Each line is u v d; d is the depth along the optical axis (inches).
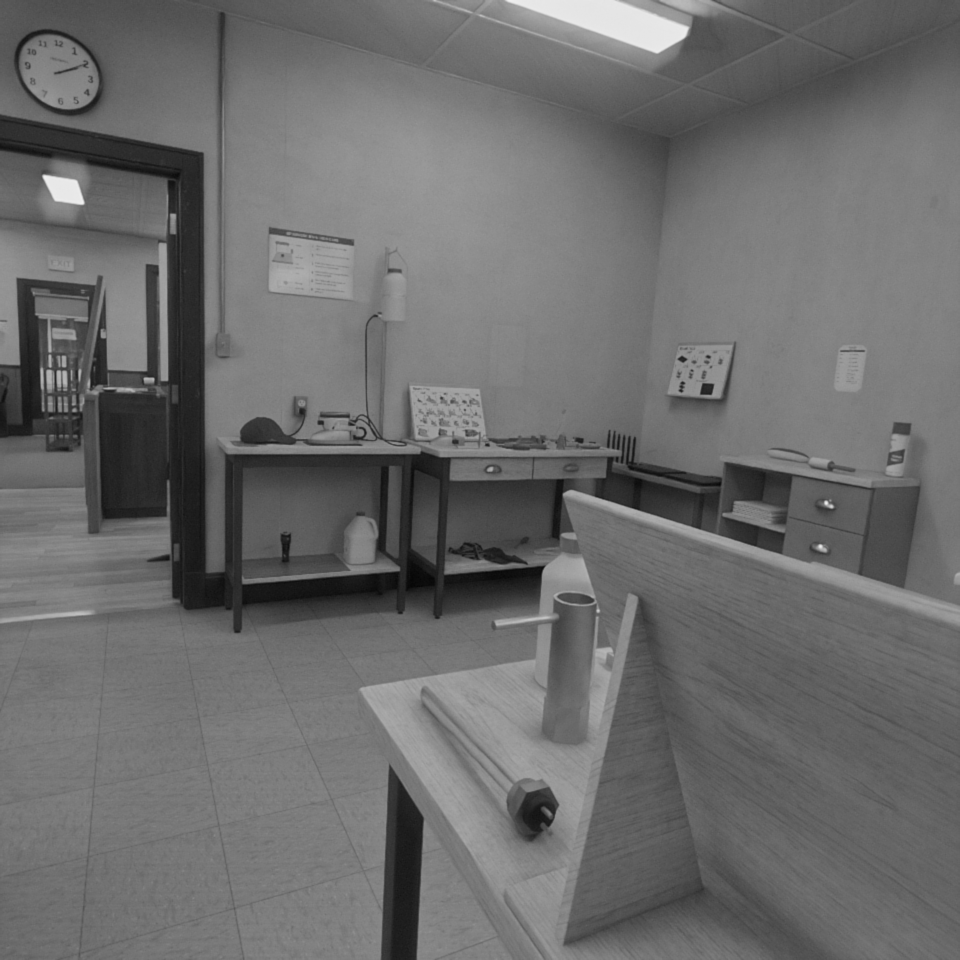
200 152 119.12
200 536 129.93
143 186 266.36
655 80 134.20
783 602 12.08
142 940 56.43
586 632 26.71
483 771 25.16
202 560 130.63
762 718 14.31
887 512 110.24
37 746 83.07
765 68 126.53
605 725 16.79
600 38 119.02
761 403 141.82
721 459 134.35
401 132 135.00
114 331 386.16
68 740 84.74
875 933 14.27
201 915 59.31
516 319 153.52
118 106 113.21
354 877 64.76
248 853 67.11
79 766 79.56
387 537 148.04
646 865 18.07
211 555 131.91
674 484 143.14
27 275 363.63
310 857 67.05
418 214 139.31
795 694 12.97
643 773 17.43
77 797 74.02
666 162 164.96
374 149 133.18
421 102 135.81
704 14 109.43
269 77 122.72
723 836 18.51
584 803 17.10
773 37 115.29
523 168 148.18
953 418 108.70
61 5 107.64
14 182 271.84
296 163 127.16
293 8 114.98
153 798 74.60
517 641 124.80
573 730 27.29
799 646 12.24
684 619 15.22
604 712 16.88
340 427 125.97
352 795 77.14
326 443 125.35
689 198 158.96
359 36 123.36
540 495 164.37
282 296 129.95
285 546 131.05
